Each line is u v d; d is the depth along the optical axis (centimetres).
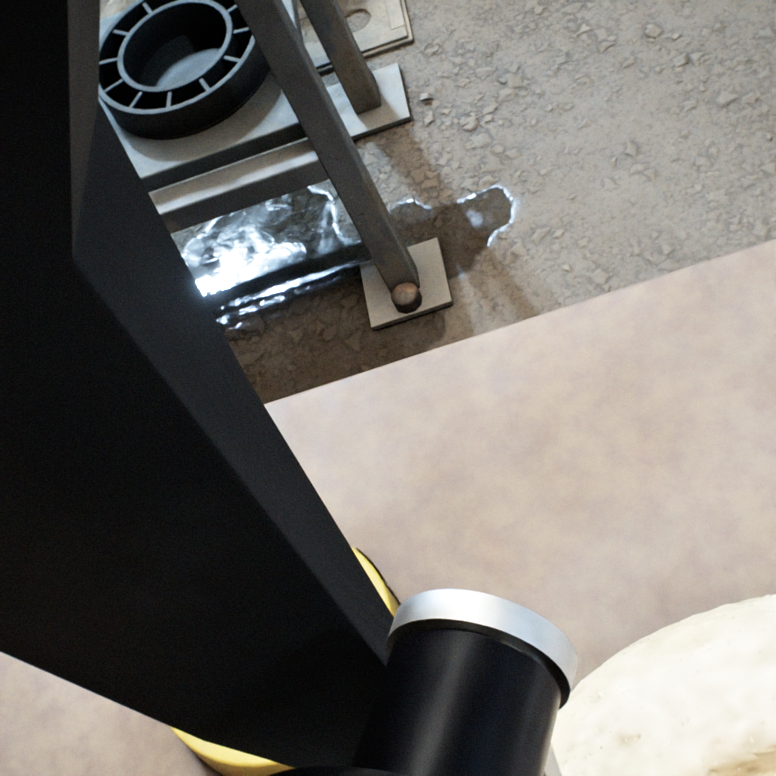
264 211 153.6
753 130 141.5
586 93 149.3
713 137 142.4
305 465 41.9
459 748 11.4
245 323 147.3
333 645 13.2
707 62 146.9
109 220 11.7
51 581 13.0
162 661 13.5
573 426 40.1
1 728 40.5
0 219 10.9
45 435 12.0
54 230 10.9
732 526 37.5
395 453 41.2
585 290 138.1
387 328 142.2
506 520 39.3
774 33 146.3
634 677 33.1
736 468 38.2
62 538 12.7
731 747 30.9
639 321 41.1
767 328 39.9
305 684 13.5
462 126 151.7
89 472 12.2
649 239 138.9
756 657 32.1
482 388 41.5
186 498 12.3
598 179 143.8
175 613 13.1
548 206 143.9
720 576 36.9
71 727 40.0
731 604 34.3
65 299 11.2
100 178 11.8
